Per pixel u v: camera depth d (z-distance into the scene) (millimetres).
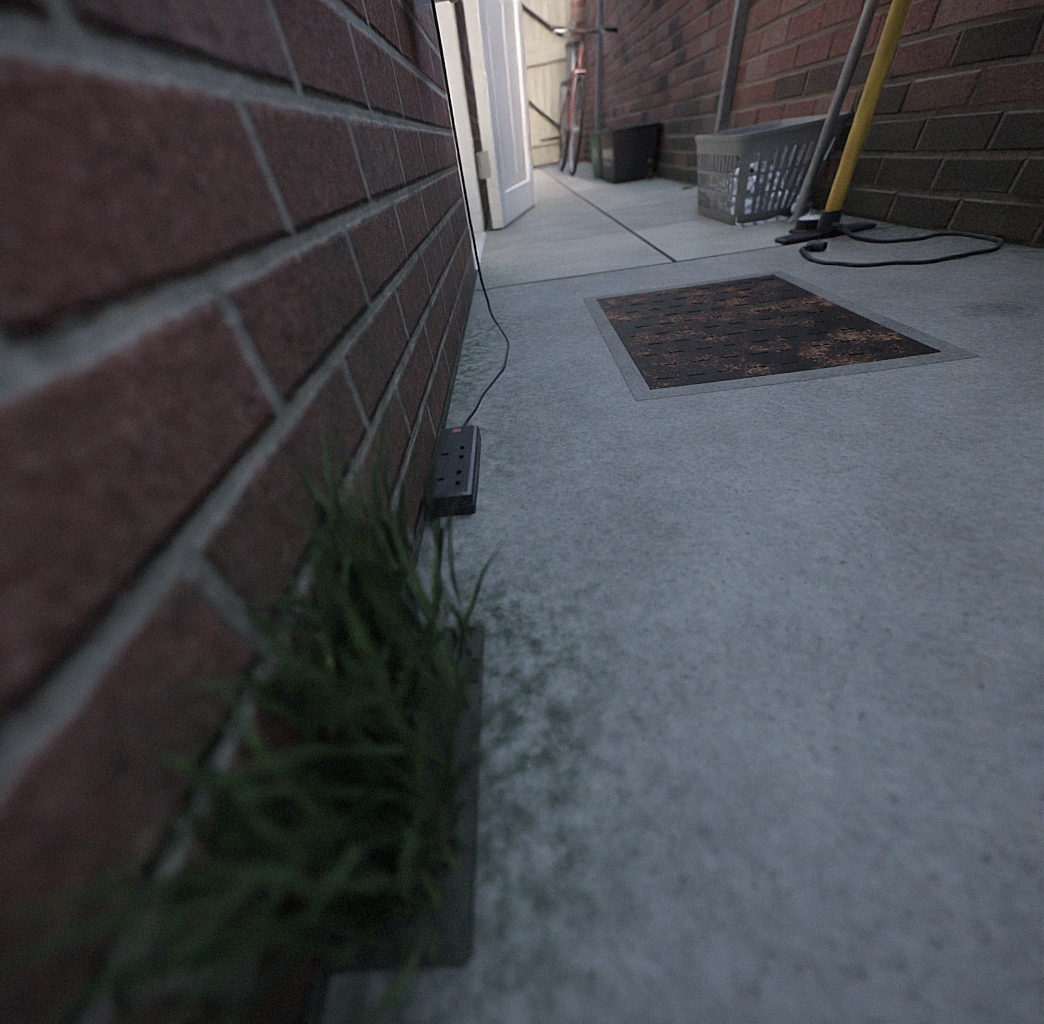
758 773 282
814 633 350
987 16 1018
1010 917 226
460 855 265
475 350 938
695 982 219
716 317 901
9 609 121
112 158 169
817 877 242
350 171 414
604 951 230
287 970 191
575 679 346
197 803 172
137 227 175
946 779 269
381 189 508
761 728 301
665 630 369
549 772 297
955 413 549
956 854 244
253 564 219
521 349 908
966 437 511
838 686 316
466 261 1285
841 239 1233
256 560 221
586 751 304
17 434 127
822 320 815
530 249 1730
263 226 260
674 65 2747
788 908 235
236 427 217
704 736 302
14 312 131
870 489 466
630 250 1487
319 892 245
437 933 237
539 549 461
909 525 422
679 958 226
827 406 599
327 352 326
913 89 1198
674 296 1041
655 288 1113
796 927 229
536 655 367
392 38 651
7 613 120
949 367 634
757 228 1485
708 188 1700
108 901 139
